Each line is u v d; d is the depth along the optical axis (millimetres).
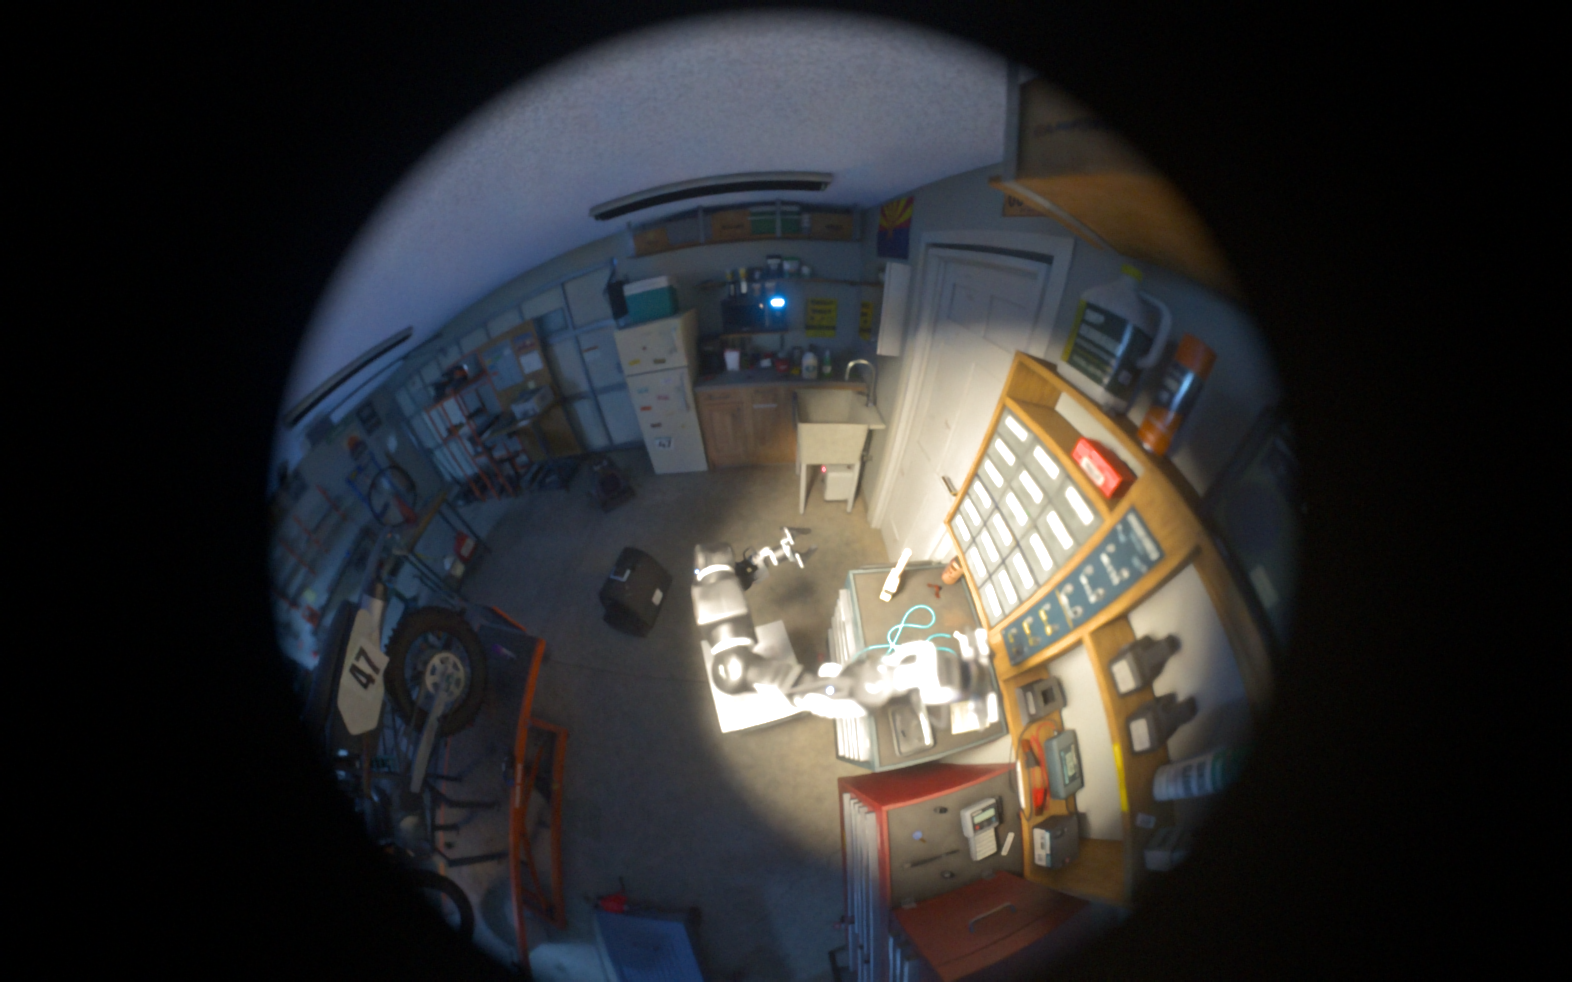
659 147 371
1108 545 288
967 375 1013
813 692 455
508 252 748
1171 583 228
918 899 312
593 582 2047
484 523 2481
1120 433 248
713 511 2522
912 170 556
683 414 2327
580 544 2290
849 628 989
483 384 2032
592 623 1824
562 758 1145
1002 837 387
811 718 1484
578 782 1088
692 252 1708
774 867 884
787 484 2730
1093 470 334
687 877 799
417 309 545
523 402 2051
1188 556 150
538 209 473
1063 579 390
